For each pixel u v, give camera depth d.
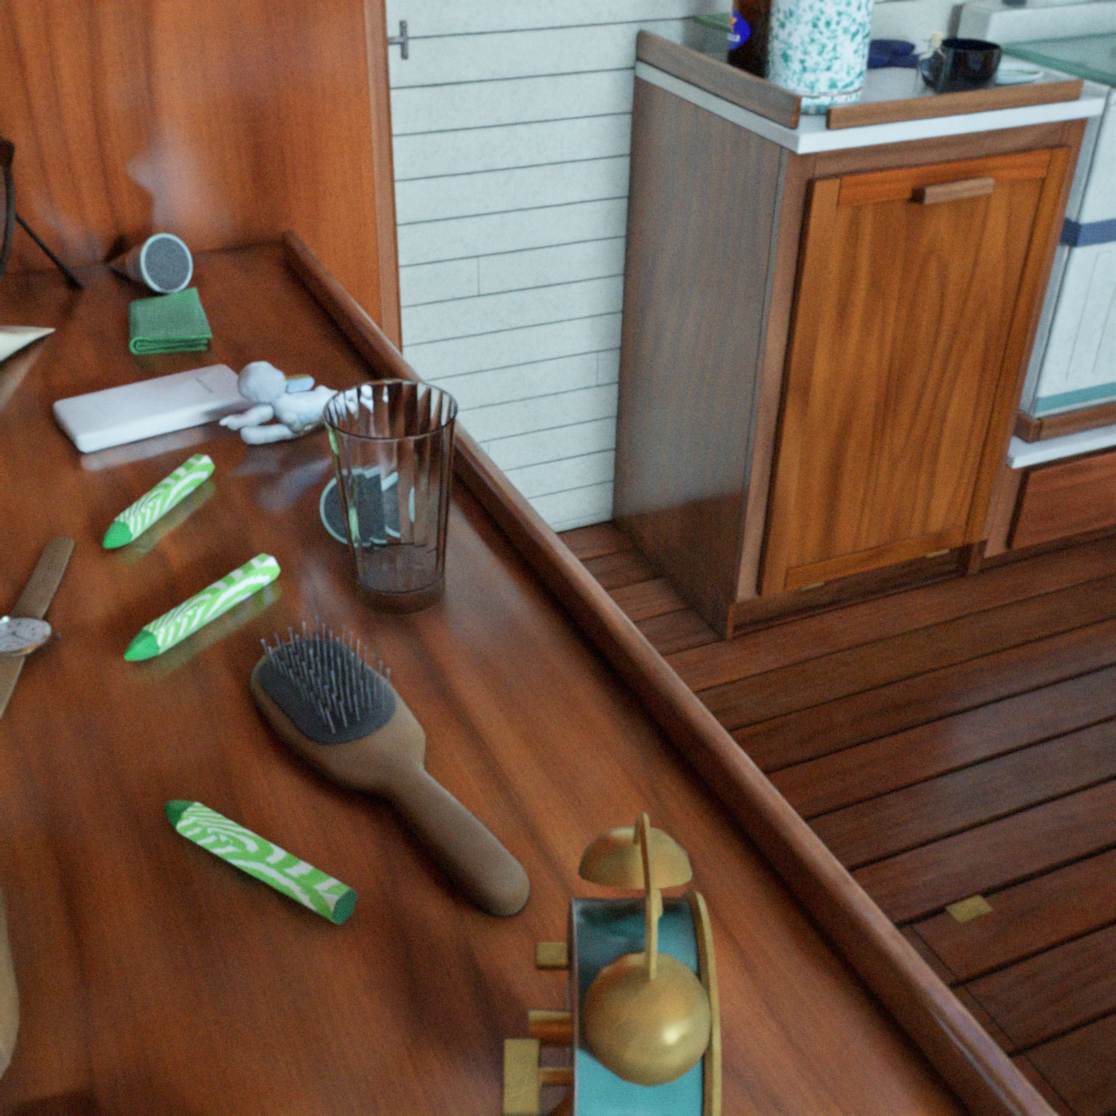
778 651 2.265
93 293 1.258
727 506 2.176
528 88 2.099
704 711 0.702
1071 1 2.327
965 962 1.709
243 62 1.291
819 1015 0.577
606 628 0.773
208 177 1.331
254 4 1.269
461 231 2.173
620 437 2.497
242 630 0.807
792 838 0.626
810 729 2.091
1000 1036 1.615
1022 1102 0.510
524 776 0.702
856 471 2.159
